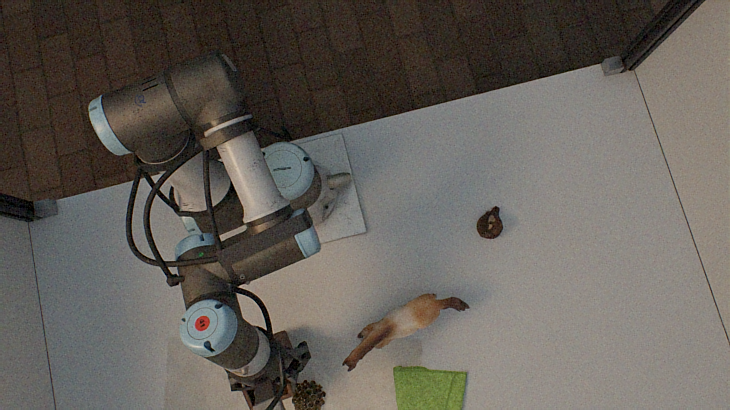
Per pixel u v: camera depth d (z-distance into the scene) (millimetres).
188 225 871
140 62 1887
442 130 1093
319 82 1859
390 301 1042
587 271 1042
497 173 1077
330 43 1884
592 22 1869
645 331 1021
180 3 1921
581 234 1053
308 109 1845
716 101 884
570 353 1018
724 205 930
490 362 1019
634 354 1015
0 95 1881
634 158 1074
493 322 1031
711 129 914
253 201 701
